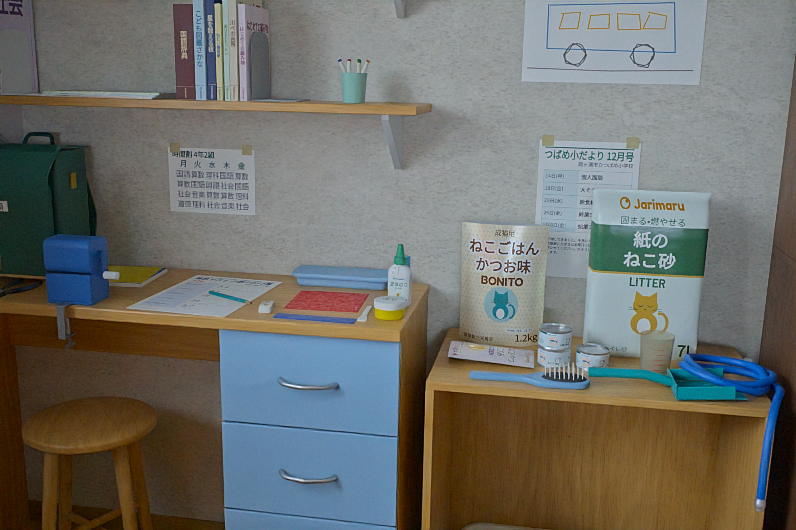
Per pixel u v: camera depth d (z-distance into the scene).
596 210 1.695
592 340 1.742
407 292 1.696
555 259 1.854
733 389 1.487
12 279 1.872
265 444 1.673
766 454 1.438
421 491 2.001
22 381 2.171
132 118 1.962
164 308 1.662
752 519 1.533
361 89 1.734
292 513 1.696
